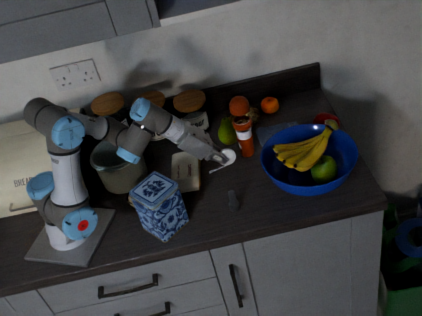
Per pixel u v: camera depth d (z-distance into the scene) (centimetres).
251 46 159.1
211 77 164.5
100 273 129.2
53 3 111.0
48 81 157.3
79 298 138.0
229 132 151.6
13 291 129.1
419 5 157.8
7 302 134.9
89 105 165.1
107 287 136.5
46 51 117.1
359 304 159.9
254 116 160.8
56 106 110.7
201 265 135.9
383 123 187.6
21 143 147.7
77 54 152.8
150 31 151.2
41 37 114.7
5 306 135.8
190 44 155.8
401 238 191.8
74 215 114.0
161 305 145.4
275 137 141.5
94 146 159.5
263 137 153.5
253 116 160.5
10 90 157.6
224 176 145.1
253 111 162.0
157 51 155.8
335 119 145.6
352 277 149.5
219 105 169.7
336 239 138.3
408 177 208.7
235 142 155.3
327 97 176.2
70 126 104.6
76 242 131.9
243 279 142.7
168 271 135.6
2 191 145.0
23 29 112.9
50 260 130.7
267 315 158.6
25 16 112.1
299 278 147.9
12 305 135.9
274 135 141.2
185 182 140.4
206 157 133.1
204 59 159.8
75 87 159.0
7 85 156.3
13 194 145.2
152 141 165.6
